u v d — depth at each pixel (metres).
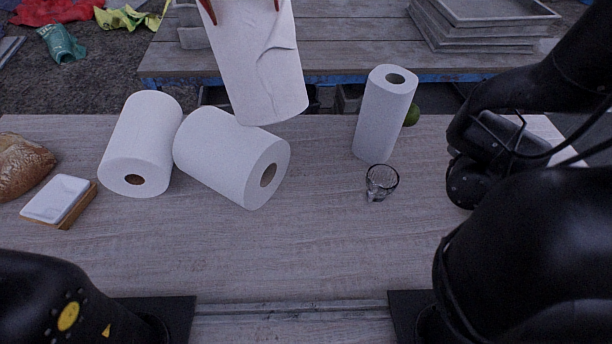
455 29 0.879
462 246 0.275
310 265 0.624
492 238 0.232
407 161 0.818
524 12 0.944
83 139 0.833
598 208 0.181
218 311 0.537
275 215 0.698
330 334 0.543
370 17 1.096
